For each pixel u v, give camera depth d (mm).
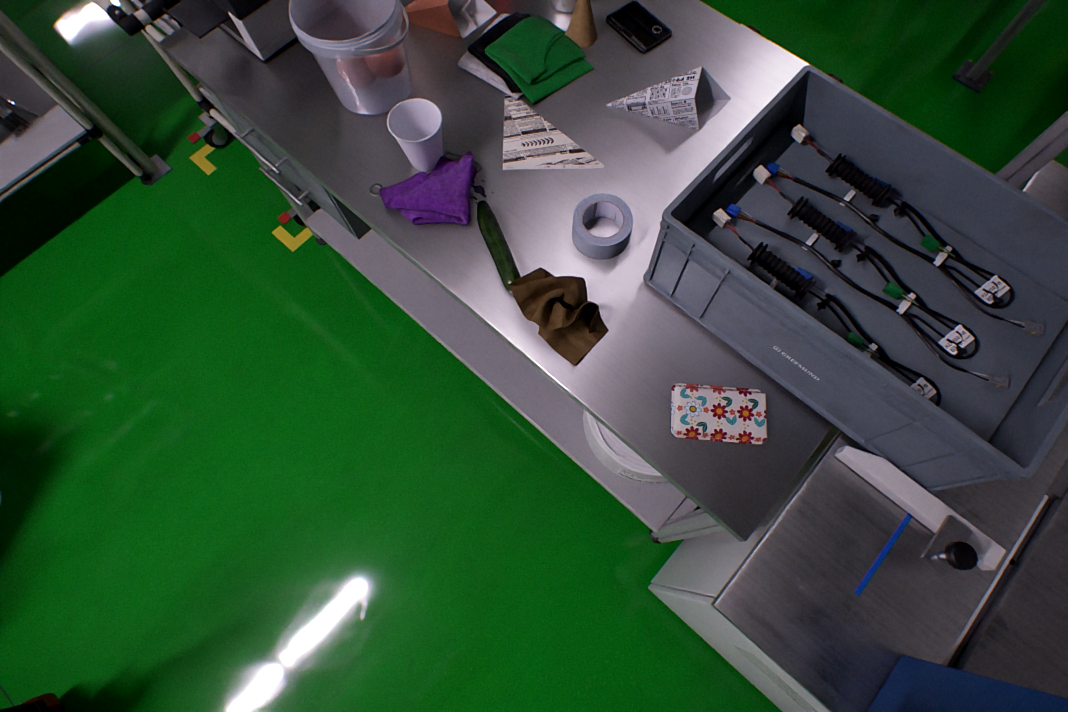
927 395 886
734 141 921
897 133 944
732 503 946
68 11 2495
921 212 1010
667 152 1182
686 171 1166
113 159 2229
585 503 1774
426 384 1909
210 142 2180
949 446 807
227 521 1767
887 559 914
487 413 1874
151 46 2422
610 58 1268
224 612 1681
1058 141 998
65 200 2168
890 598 895
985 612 910
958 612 887
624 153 1182
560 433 1687
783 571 910
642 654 1633
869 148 999
